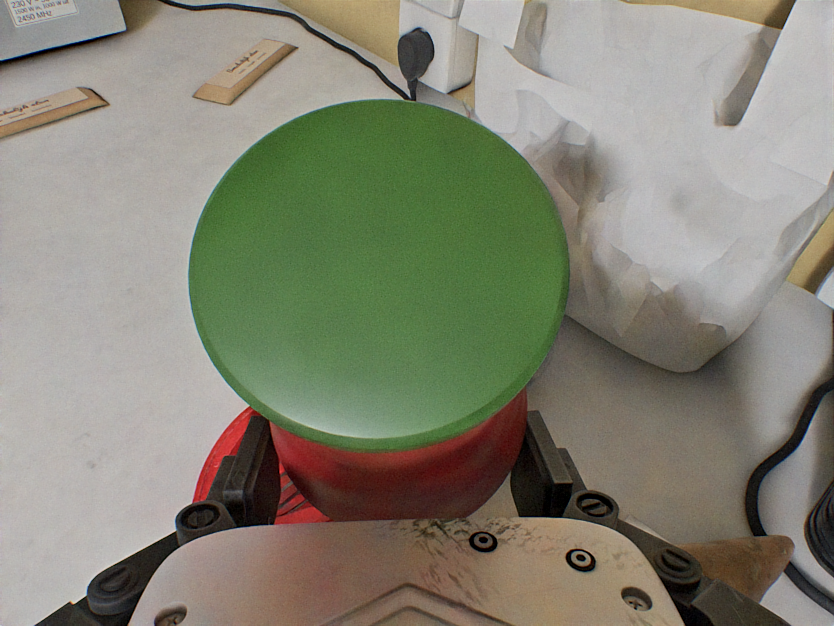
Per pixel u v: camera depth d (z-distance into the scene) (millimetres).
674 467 405
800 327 501
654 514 381
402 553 117
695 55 476
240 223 85
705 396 447
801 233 378
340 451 95
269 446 180
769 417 437
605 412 433
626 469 402
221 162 629
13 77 735
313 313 80
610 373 458
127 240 539
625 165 382
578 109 383
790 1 442
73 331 464
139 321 473
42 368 438
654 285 415
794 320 506
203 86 720
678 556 143
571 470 177
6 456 389
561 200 435
